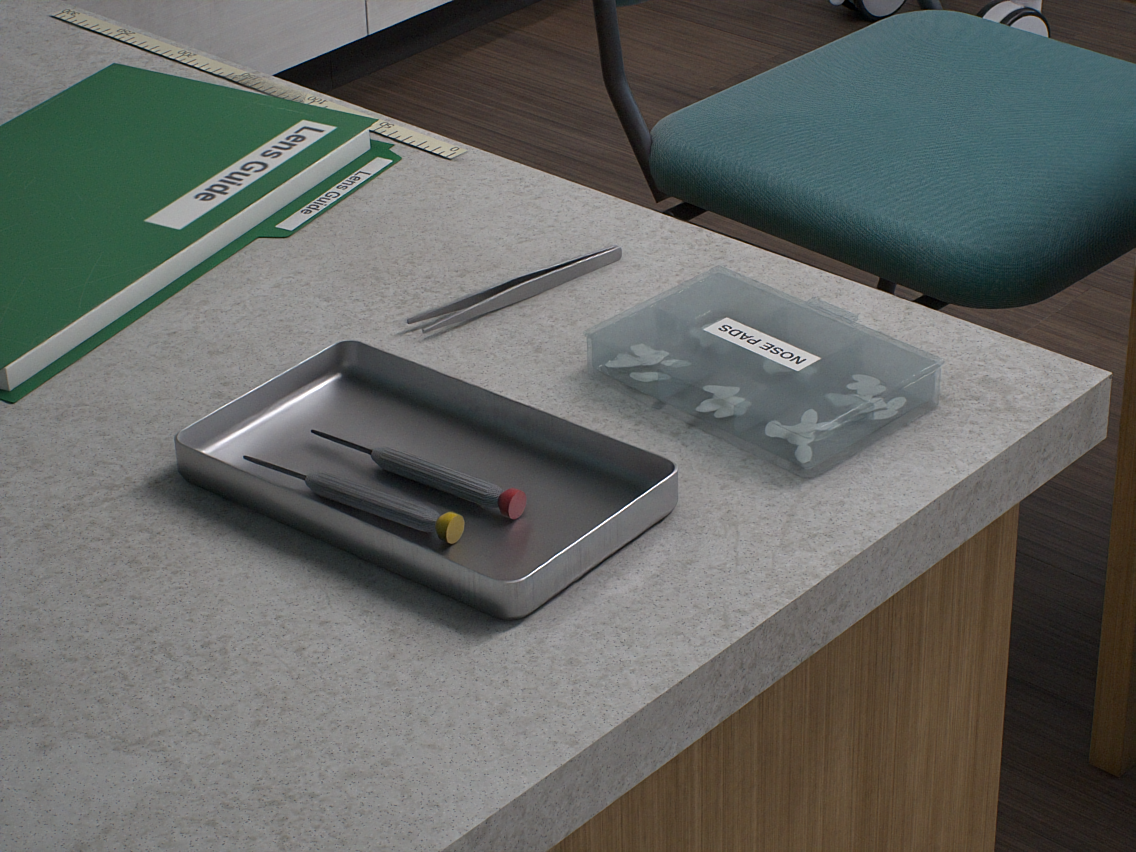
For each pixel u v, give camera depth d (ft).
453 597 3.003
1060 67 8.200
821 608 3.049
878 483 3.208
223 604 3.016
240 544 3.125
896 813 3.517
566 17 12.741
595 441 3.222
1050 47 8.387
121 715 2.835
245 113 4.142
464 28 12.575
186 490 3.235
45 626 2.986
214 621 2.986
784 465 3.250
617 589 3.022
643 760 2.860
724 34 12.499
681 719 2.892
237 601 3.020
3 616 3.006
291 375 3.380
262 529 3.153
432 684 2.870
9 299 3.606
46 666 2.918
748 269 3.716
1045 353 3.481
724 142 7.819
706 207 7.794
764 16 12.686
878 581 3.132
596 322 3.589
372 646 2.935
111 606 3.018
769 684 3.014
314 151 4.009
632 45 12.409
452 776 2.728
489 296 3.638
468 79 12.102
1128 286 10.151
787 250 10.495
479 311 3.601
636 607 2.989
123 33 4.550
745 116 7.944
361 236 3.840
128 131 4.092
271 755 2.767
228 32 11.060
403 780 2.724
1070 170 7.559
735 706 2.972
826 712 3.278
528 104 11.833
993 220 7.303
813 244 7.527
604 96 11.890
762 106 8.006
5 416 3.406
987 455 3.259
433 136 4.144
